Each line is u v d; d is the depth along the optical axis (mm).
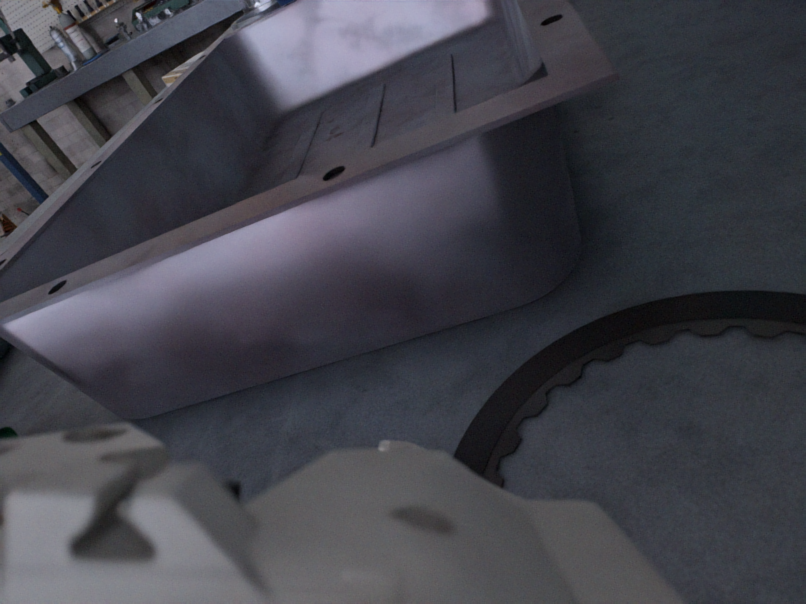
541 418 180
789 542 127
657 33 349
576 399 180
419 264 203
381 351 237
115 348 235
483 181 180
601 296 208
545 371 191
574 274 222
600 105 312
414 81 470
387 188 182
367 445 203
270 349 234
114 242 325
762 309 173
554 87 152
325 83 547
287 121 540
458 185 181
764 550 128
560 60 164
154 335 229
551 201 193
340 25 517
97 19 3547
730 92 269
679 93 287
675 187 235
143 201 358
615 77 144
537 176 184
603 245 228
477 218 190
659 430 161
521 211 189
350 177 165
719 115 259
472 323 226
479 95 390
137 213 350
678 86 293
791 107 241
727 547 132
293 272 206
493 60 429
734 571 128
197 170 420
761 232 198
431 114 401
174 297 215
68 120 4033
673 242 212
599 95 321
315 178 176
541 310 216
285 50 533
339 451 57
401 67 514
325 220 191
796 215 197
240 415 246
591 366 187
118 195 341
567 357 192
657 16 368
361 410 217
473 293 212
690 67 302
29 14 3560
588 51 160
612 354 185
